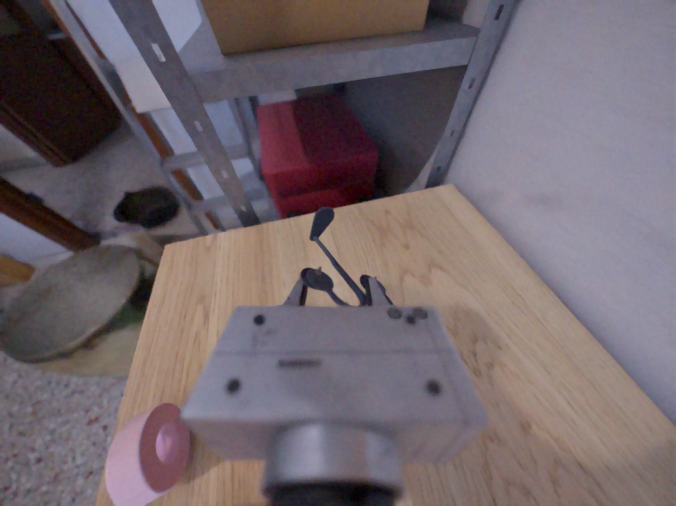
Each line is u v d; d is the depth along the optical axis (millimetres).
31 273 1433
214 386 92
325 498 68
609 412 219
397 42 282
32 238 1304
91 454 879
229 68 249
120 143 2493
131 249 957
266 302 309
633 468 194
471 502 188
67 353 726
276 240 376
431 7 409
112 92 749
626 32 194
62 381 1046
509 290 302
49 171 2210
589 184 245
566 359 249
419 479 198
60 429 933
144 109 802
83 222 1680
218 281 333
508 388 235
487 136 359
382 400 87
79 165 2249
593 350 253
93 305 800
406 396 88
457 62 303
